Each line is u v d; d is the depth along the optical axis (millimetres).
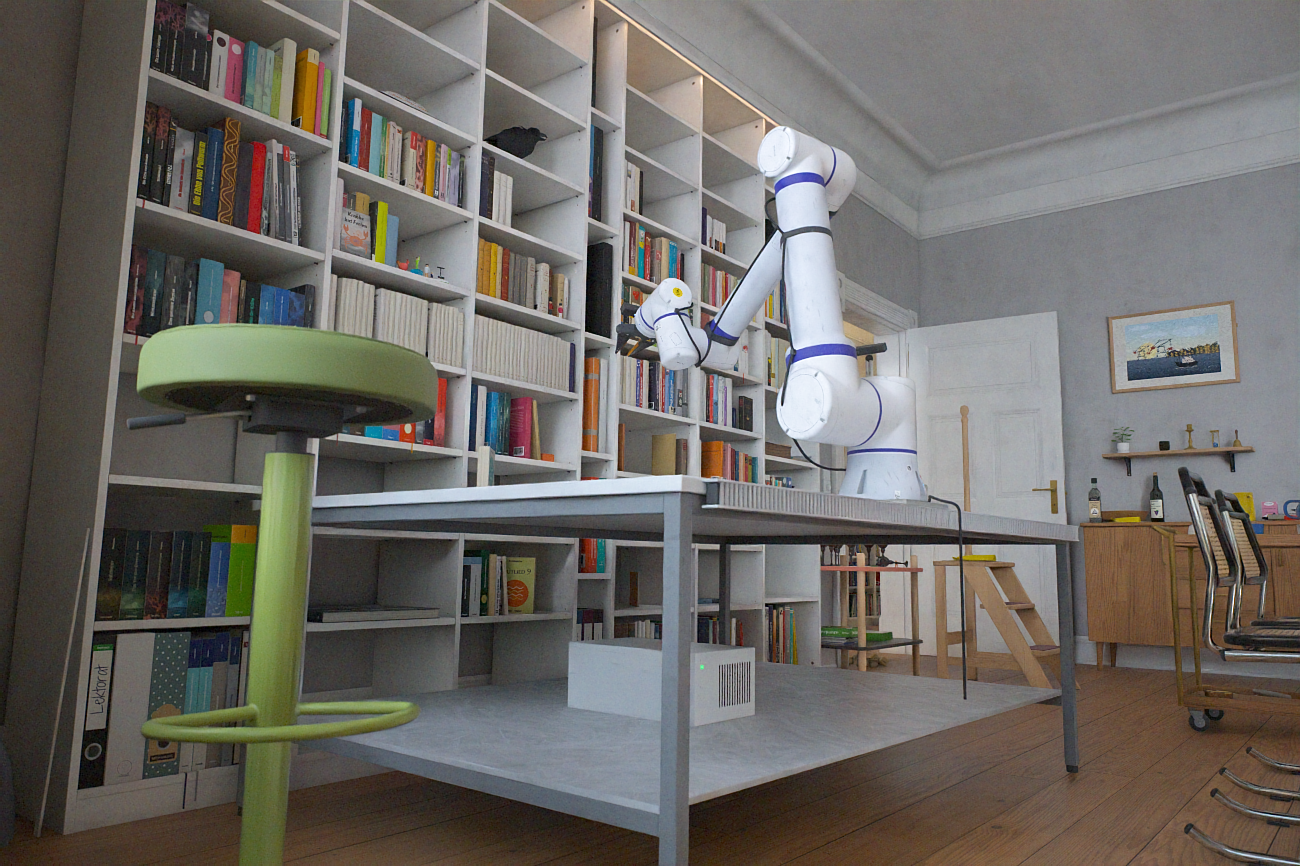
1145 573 5404
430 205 2892
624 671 2217
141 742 2108
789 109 5555
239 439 2728
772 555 4752
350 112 2701
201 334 1061
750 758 1740
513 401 3181
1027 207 6544
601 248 3523
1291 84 5491
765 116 4457
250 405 1202
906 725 2132
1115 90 5623
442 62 3026
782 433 4803
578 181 3462
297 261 2577
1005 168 6598
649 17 4553
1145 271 6027
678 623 1406
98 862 1799
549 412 3408
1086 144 6250
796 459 4549
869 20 4945
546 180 3318
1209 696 3522
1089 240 6262
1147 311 5990
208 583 2261
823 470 5573
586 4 3552
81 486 2130
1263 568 2857
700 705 2091
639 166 3794
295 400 1160
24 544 2294
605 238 3609
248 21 2571
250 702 1147
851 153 6172
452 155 2960
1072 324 6263
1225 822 2224
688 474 3869
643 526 2817
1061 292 6332
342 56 2657
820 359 2040
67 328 2294
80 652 2027
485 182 3067
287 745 1158
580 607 3463
